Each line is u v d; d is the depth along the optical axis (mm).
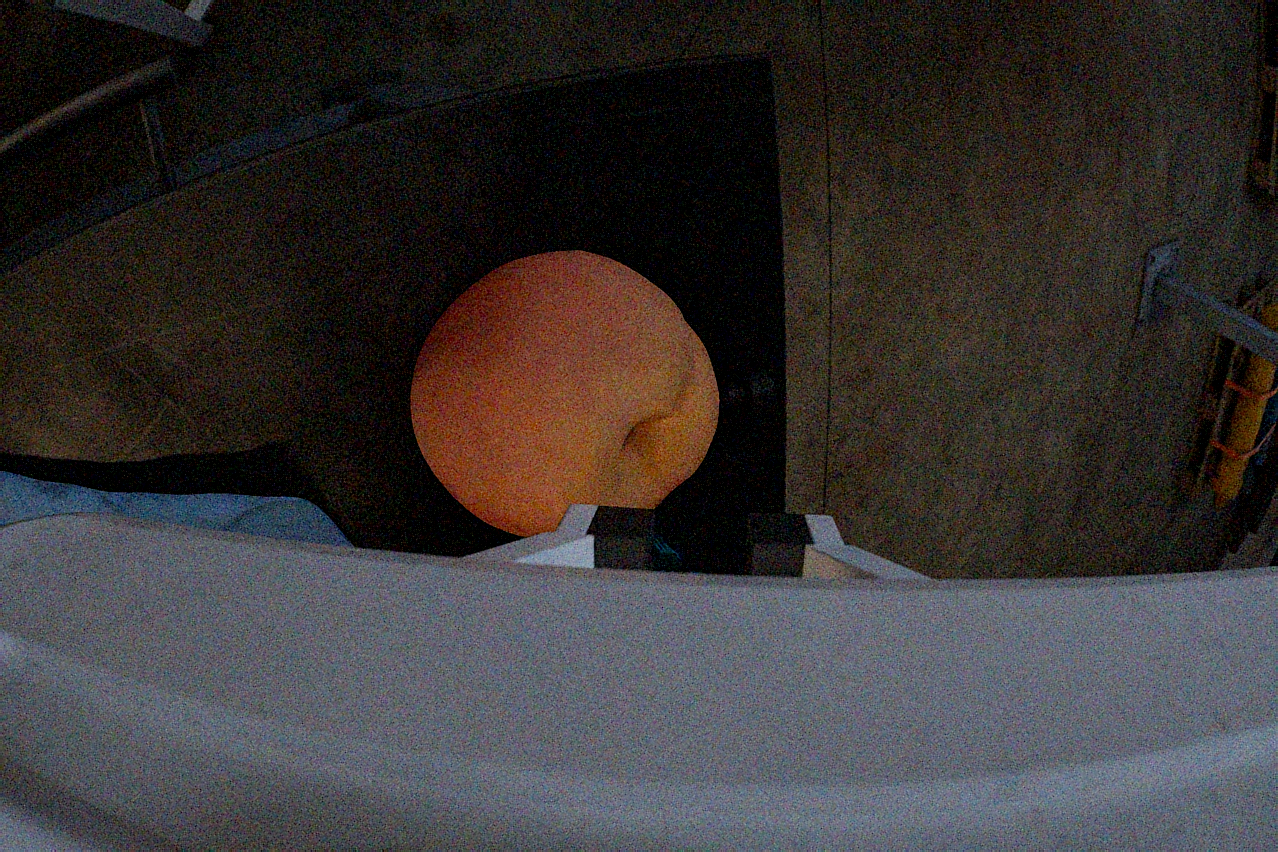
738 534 315
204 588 68
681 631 66
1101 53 1578
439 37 964
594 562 116
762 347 272
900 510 2034
